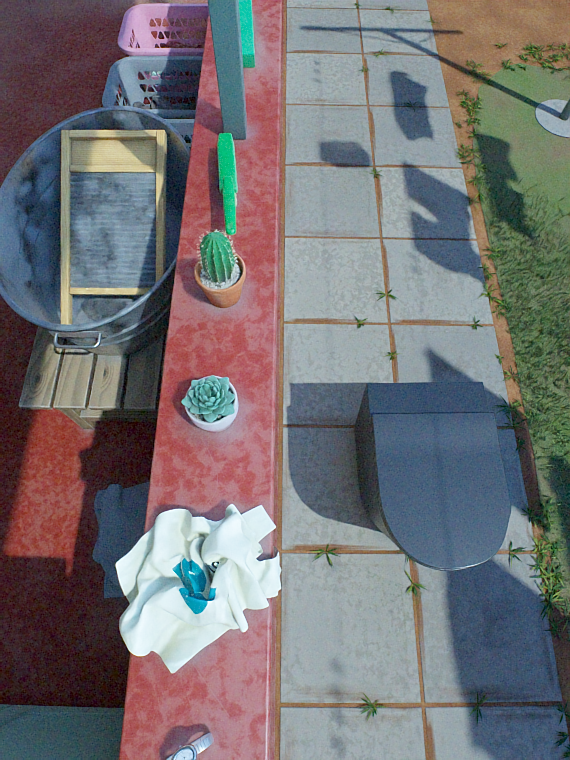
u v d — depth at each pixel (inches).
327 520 65.21
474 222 86.67
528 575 62.49
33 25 109.90
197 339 33.89
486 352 75.76
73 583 61.66
